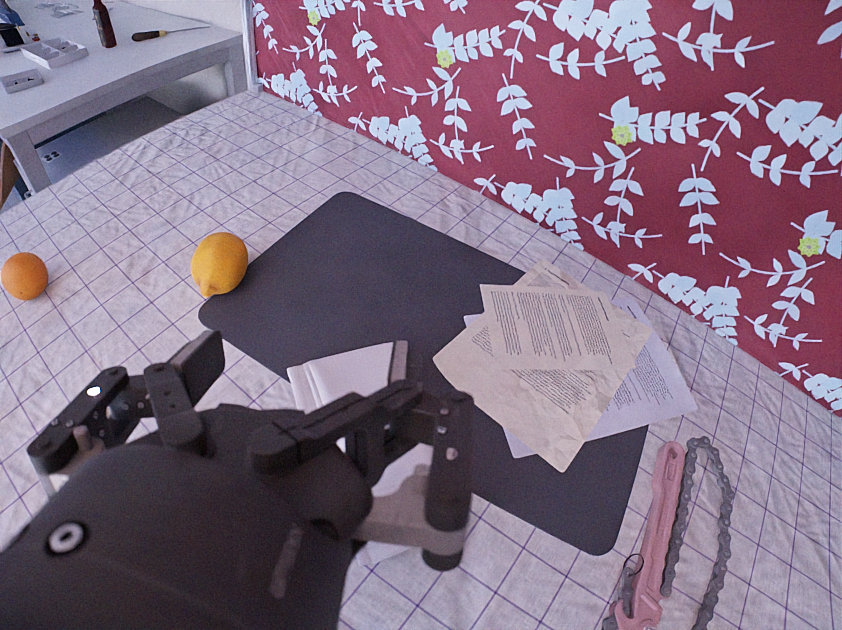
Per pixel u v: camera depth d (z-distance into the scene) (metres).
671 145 0.539
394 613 0.374
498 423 0.513
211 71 1.400
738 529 0.449
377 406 0.138
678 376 0.583
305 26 0.787
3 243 0.595
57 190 0.691
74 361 0.489
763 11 0.373
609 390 0.558
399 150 0.853
